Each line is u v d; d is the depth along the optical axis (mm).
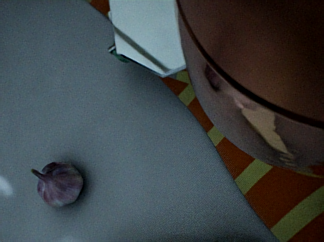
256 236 303
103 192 403
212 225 326
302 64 66
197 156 341
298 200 284
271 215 294
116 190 393
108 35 419
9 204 499
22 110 499
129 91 394
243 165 311
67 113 447
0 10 552
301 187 283
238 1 64
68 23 460
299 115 85
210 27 82
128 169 386
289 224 286
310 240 276
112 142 402
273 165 143
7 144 513
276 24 61
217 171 328
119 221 387
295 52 65
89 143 422
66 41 459
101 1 427
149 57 306
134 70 392
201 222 333
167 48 296
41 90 479
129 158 386
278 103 85
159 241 356
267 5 59
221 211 323
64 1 468
